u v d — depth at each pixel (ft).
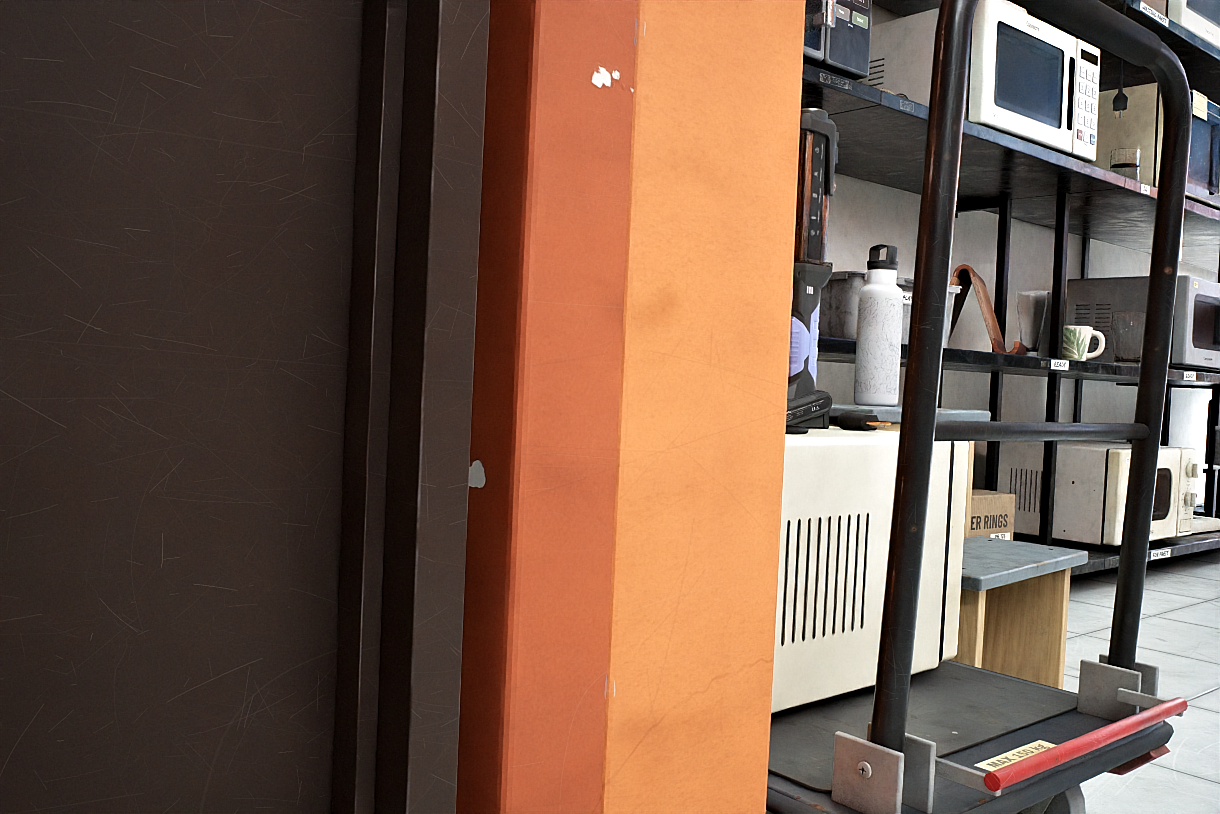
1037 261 10.595
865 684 3.410
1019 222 10.340
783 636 3.129
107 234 1.612
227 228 1.730
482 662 1.941
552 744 1.948
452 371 1.776
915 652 3.596
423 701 1.769
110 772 1.649
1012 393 10.397
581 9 1.913
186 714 1.722
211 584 1.740
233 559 1.762
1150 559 8.928
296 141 1.798
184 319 1.693
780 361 2.302
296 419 1.822
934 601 3.659
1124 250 11.822
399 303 1.810
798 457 3.127
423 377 1.743
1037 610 5.405
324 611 1.871
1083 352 8.778
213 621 1.745
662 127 2.052
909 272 9.201
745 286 2.221
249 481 1.774
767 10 2.226
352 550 1.841
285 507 1.817
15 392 1.540
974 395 9.956
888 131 6.883
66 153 1.569
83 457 1.605
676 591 2.133
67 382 1.585
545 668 1.930
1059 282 8.675
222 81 1.713
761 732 2.320
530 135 1.865
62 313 1.576
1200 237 10.595
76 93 1.573
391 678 1.805
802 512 3.152
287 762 1.838
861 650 3.386
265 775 1.814
